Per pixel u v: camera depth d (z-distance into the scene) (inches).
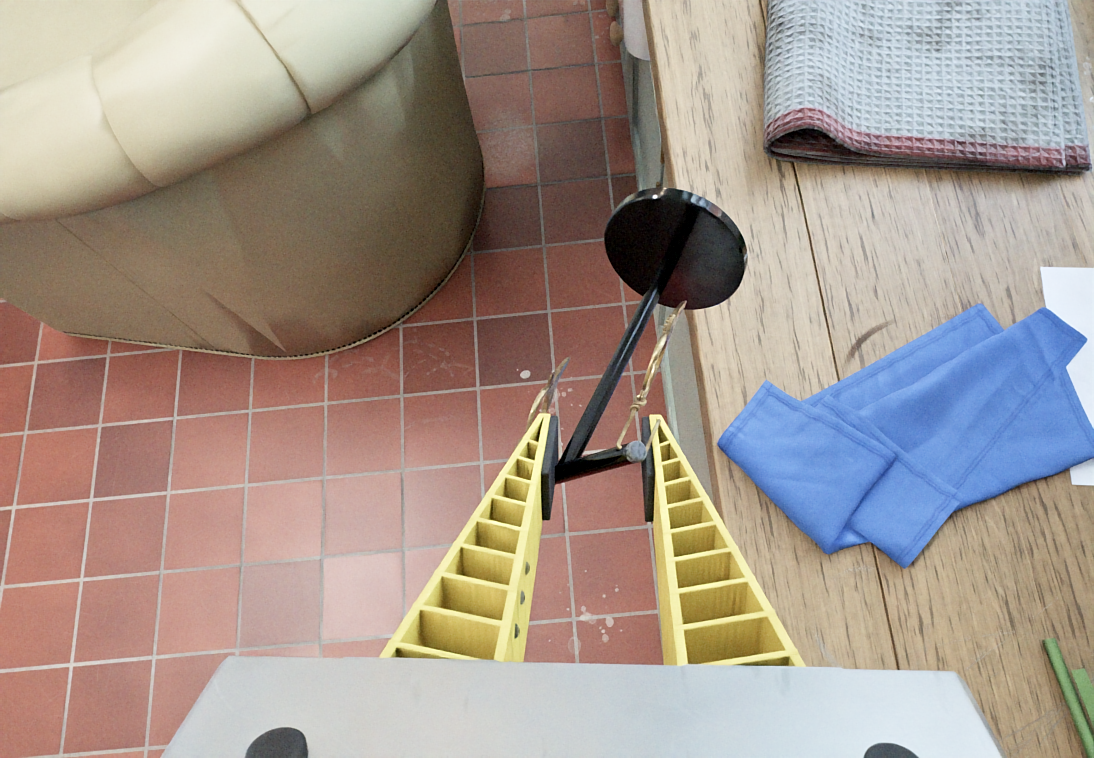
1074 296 23.32
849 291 23.79
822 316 23.57
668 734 3.35
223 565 58.39
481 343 63.02
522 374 61.96
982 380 22.40
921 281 23.76
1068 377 22.48
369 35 34.93
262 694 3.57
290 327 57.93
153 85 33.01
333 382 62.62
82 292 55.20
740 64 26.73
